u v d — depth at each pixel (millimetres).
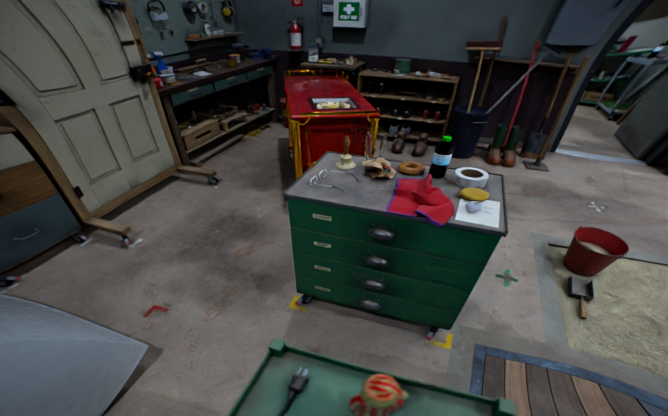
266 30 3578
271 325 1603
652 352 1537
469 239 1082
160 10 2673
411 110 3461
